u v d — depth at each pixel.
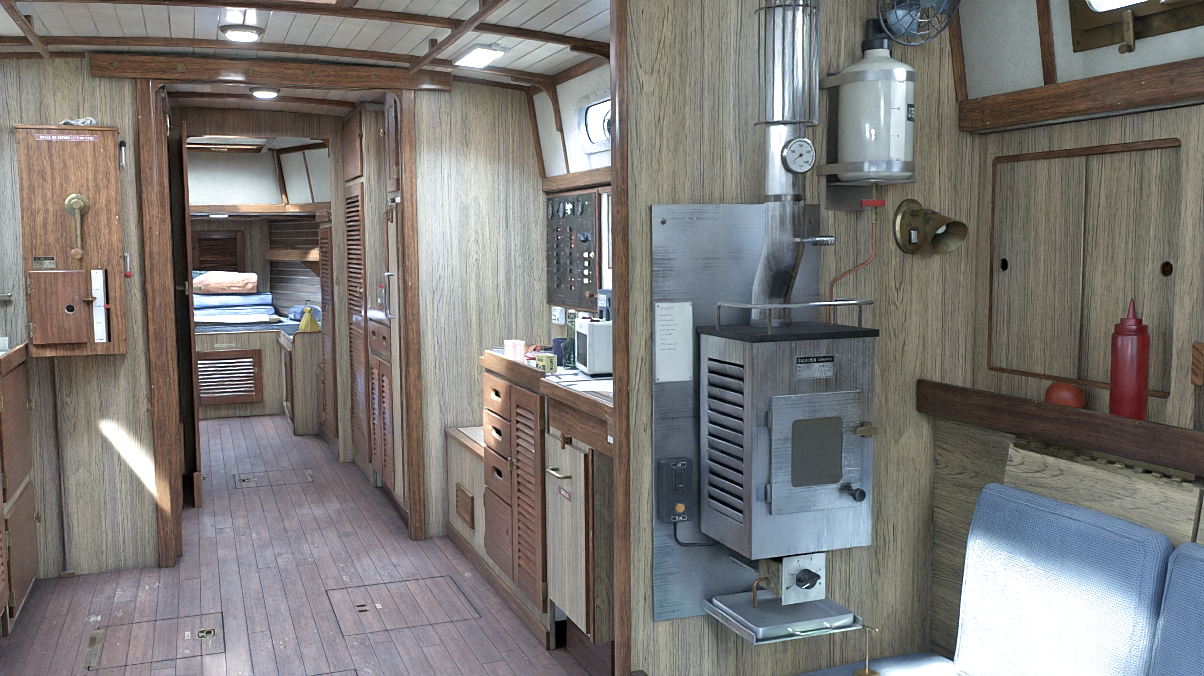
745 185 1.921
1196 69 1.579
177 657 3.222
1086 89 1.774
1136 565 1.491
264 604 3.687
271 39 3.750
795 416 1.734
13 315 3.884
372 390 5.245
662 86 1.848
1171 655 1.420
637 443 1.889
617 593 1.907
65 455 3.985
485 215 4.472
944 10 1.901
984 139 2.077
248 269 8.589
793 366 1.736
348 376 6.008
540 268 4.577
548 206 4.501
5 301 3.871
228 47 3.772
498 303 4.525
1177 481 1.518
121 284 3.884
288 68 4.099
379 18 3.267
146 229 3.985
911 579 2.126
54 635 3.412
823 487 1.765
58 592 3.832
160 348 4.037
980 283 2.104
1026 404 1.809
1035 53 1.890
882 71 1.836
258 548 4.360
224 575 4.011
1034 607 1.644
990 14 1.972
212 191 7.353
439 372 4.460
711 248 1.890
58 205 3.790
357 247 5.487
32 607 3.676
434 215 4.397
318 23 3.478
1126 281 1.793
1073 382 1.892
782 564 1.795
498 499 3.685
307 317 6.906
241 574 4.021
